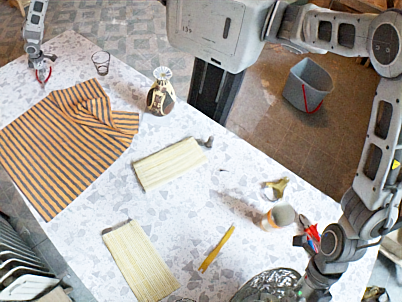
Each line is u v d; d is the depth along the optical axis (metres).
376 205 0.173
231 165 0.722
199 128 0.864
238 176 0.686
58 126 0.984
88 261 0.577
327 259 0.214
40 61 1.114
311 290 0.217
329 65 1.759
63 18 3.118
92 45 1.367
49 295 0.801
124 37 2.617
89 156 0.858
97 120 0.967
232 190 0.656
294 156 1.278
